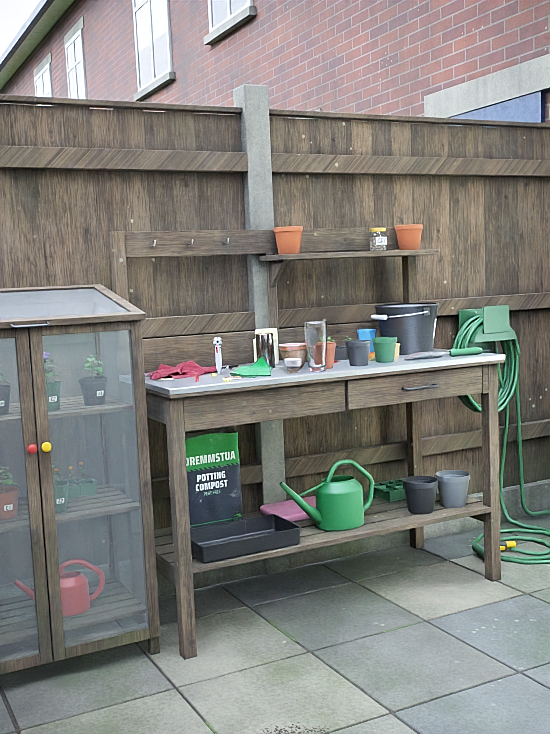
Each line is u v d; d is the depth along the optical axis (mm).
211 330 3260
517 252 3964
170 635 2911
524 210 3966
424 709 2347
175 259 3220
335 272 3536
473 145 3806
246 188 3299
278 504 3309
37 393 2513
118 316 2584
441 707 2354
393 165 3570
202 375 2926
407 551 3671
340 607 3087
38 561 2553
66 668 2697
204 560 2739
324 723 2297
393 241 3549
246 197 3306
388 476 3740
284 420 3486
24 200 2960
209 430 3140
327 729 2266
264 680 2556
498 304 3880
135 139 3117
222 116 3264
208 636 2888
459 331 3751
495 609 3009
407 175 3659
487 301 3851
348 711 2354
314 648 2758
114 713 2402
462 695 2415
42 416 2525
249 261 3334
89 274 3080
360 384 2925
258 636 2870
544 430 4066
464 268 3835
